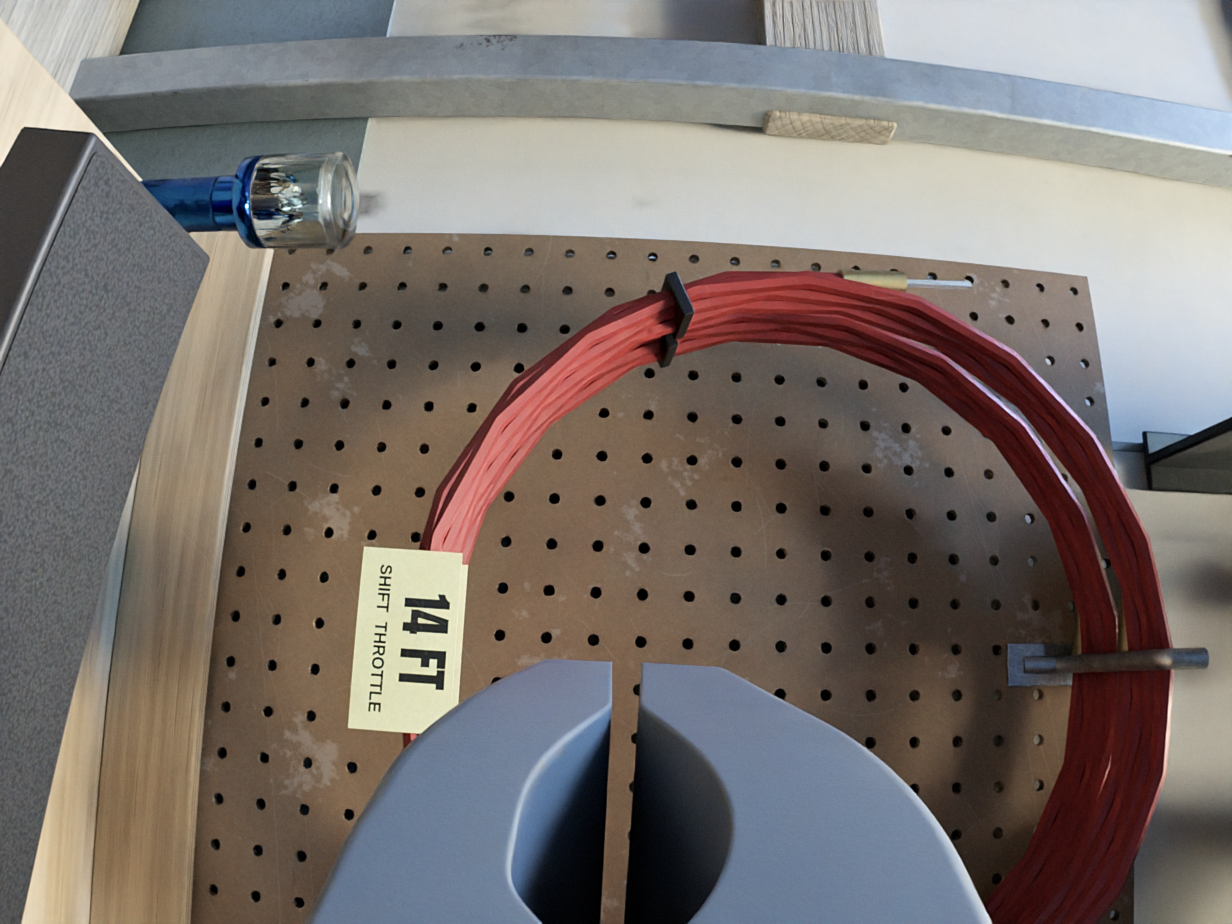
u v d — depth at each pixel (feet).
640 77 1.564
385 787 0.275
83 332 0.716
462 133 1.722
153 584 1.385
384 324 1.532
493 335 1.524
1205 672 1.428
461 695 1.366
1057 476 1.330
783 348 1.516
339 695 1.365
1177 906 1.319
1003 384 1.273
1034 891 1.177
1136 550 1.192
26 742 0.729
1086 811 1.201
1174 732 1.401
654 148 1.709
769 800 0.277
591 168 1.697
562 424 1.481
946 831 1.302
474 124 1.728
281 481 1.458
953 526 1.432
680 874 0.335
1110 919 1.254
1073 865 1.120
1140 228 1.672
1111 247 1.658
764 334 1.398
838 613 1.396
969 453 1.465
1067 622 1.387
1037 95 1.566
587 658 1.380
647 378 1.502
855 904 0.223
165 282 0.833
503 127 1.725
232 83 1.577
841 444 1.470
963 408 1.395
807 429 1.477
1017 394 1.264
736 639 1.387
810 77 1.567
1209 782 1.375
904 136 1.661
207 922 1.266
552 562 1.421
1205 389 1.575
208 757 1.337
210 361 1.489
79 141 0.657
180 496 1.425
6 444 0.641
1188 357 1.593
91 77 1.596
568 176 1.692
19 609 0.695
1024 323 1.531
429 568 1.081
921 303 1.249
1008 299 1.544
